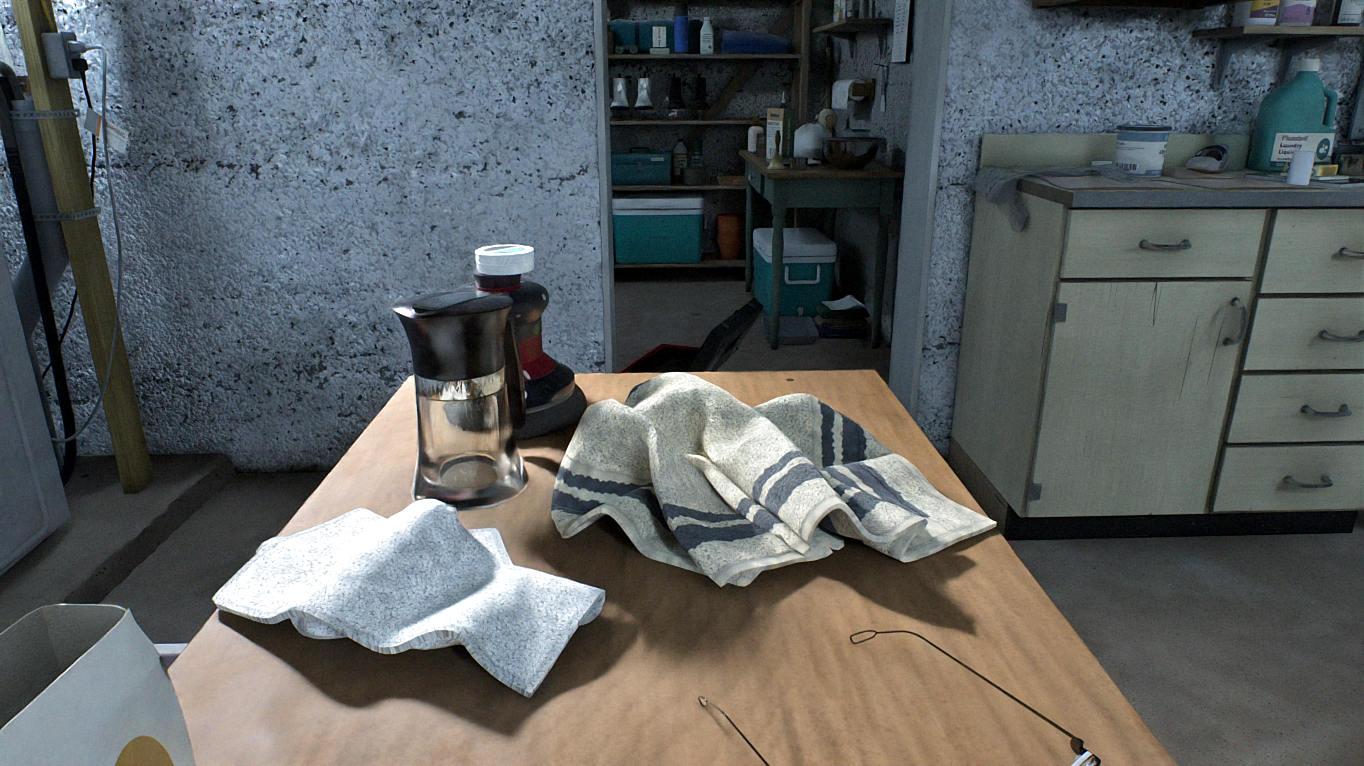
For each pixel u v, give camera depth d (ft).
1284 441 6.879
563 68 7.575
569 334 8.336
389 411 2.602
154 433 8.518
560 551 1.823
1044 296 6.594
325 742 1.294
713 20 16.459
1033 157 7.822
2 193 7.749
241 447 8.597
